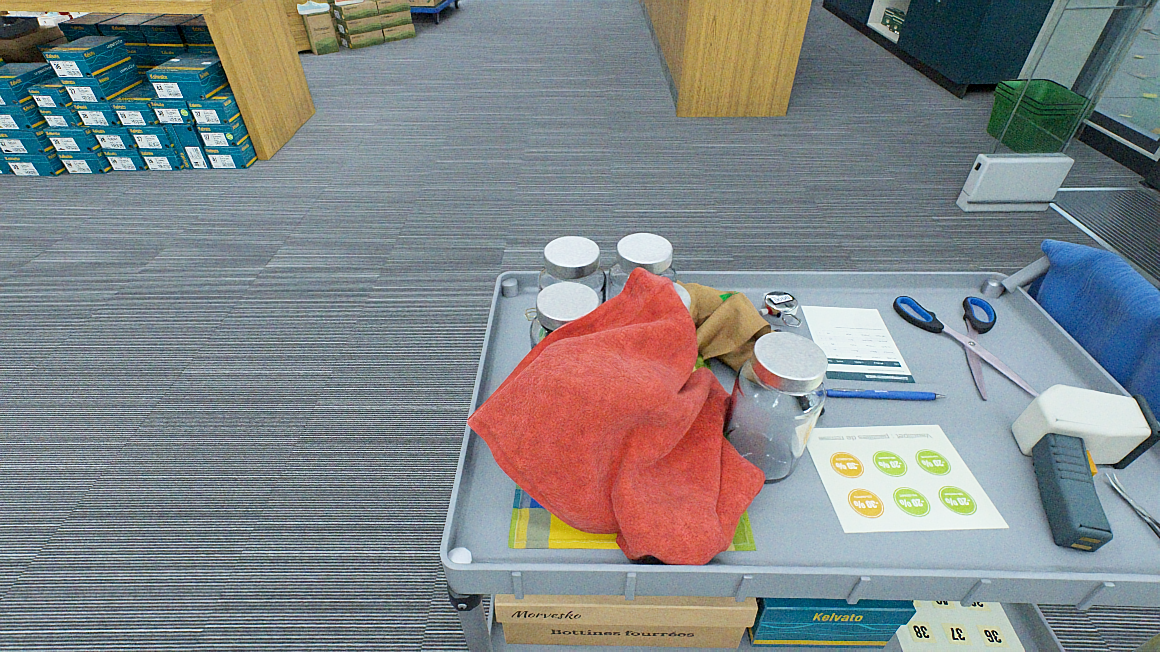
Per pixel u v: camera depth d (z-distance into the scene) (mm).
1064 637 1298
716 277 851
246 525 1515
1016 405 684
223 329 2134
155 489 1604
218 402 1852
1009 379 717
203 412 1820
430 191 2992
